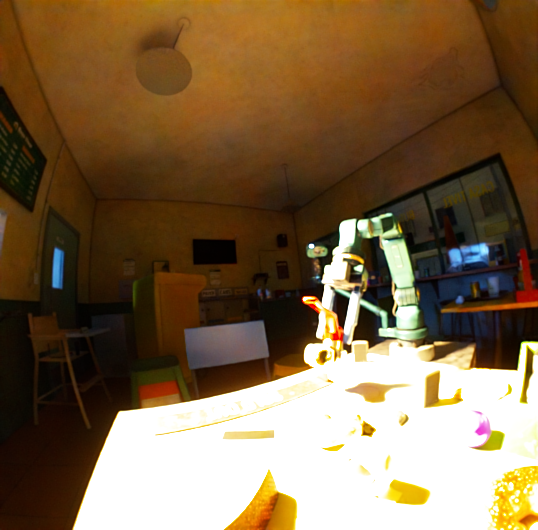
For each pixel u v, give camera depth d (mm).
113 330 2112
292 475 155
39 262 1341
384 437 186
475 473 86
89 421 1044
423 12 614
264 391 376
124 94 1264
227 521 81
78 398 980
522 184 1110
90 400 1373
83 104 1170
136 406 779
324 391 346
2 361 710
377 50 1070
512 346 1264
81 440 807
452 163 1767
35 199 1163
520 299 567
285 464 173
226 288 3851
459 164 1693
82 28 533
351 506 104
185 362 2047
